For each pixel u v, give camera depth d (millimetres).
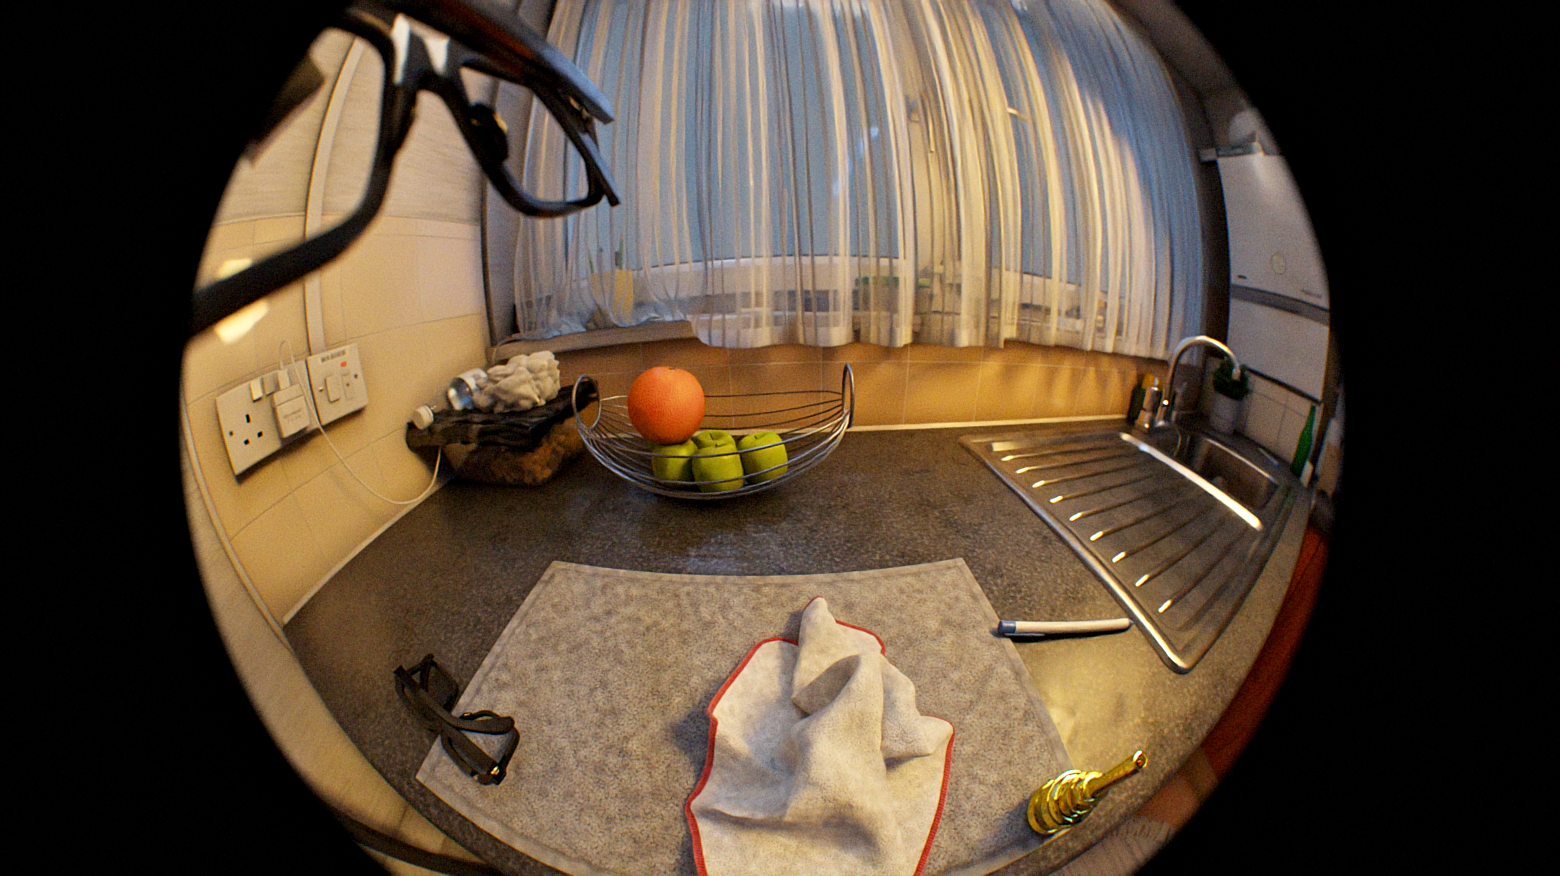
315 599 107
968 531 290
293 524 108
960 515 316
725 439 402
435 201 321
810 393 548
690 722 141
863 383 539
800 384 543
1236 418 286
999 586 216
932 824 67
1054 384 519
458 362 444
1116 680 96
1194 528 174
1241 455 221
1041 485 353
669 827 79
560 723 126
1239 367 192
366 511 237
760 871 55
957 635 181
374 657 105
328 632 89
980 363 516
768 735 133
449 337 417
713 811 85
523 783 80
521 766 90
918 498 357
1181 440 387
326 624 94
